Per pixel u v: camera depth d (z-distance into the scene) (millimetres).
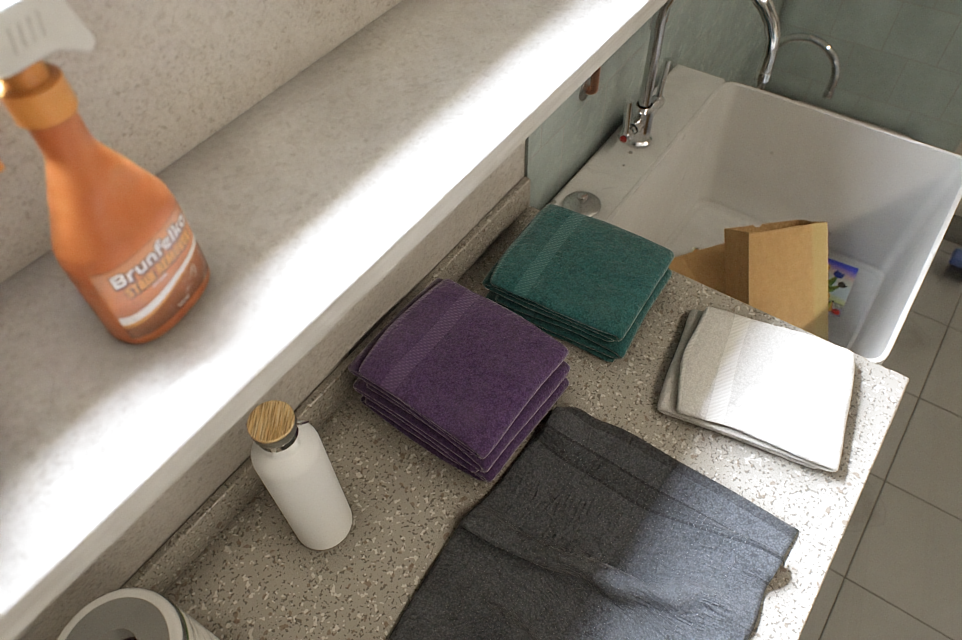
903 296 1189
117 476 426
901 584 1685
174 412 452
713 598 804
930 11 1931
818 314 1325
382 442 970
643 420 970
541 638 800
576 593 830
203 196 576
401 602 840
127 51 529
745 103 1508
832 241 1587
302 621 832
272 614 839
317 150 604
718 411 935
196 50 576
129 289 445
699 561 846
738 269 1331
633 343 1049
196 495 851
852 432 944
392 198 563
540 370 890
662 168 1387
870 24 2042
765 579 816
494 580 844
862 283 1545
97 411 455
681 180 1531
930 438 1909
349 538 890
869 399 972
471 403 865
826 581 1698
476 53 681
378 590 849
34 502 419
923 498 1810
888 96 2143
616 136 1409
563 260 1050
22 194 513
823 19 2109
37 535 406
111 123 545
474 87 648
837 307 1508
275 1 618
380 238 537
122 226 424
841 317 1493
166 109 578
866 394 977
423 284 1060
